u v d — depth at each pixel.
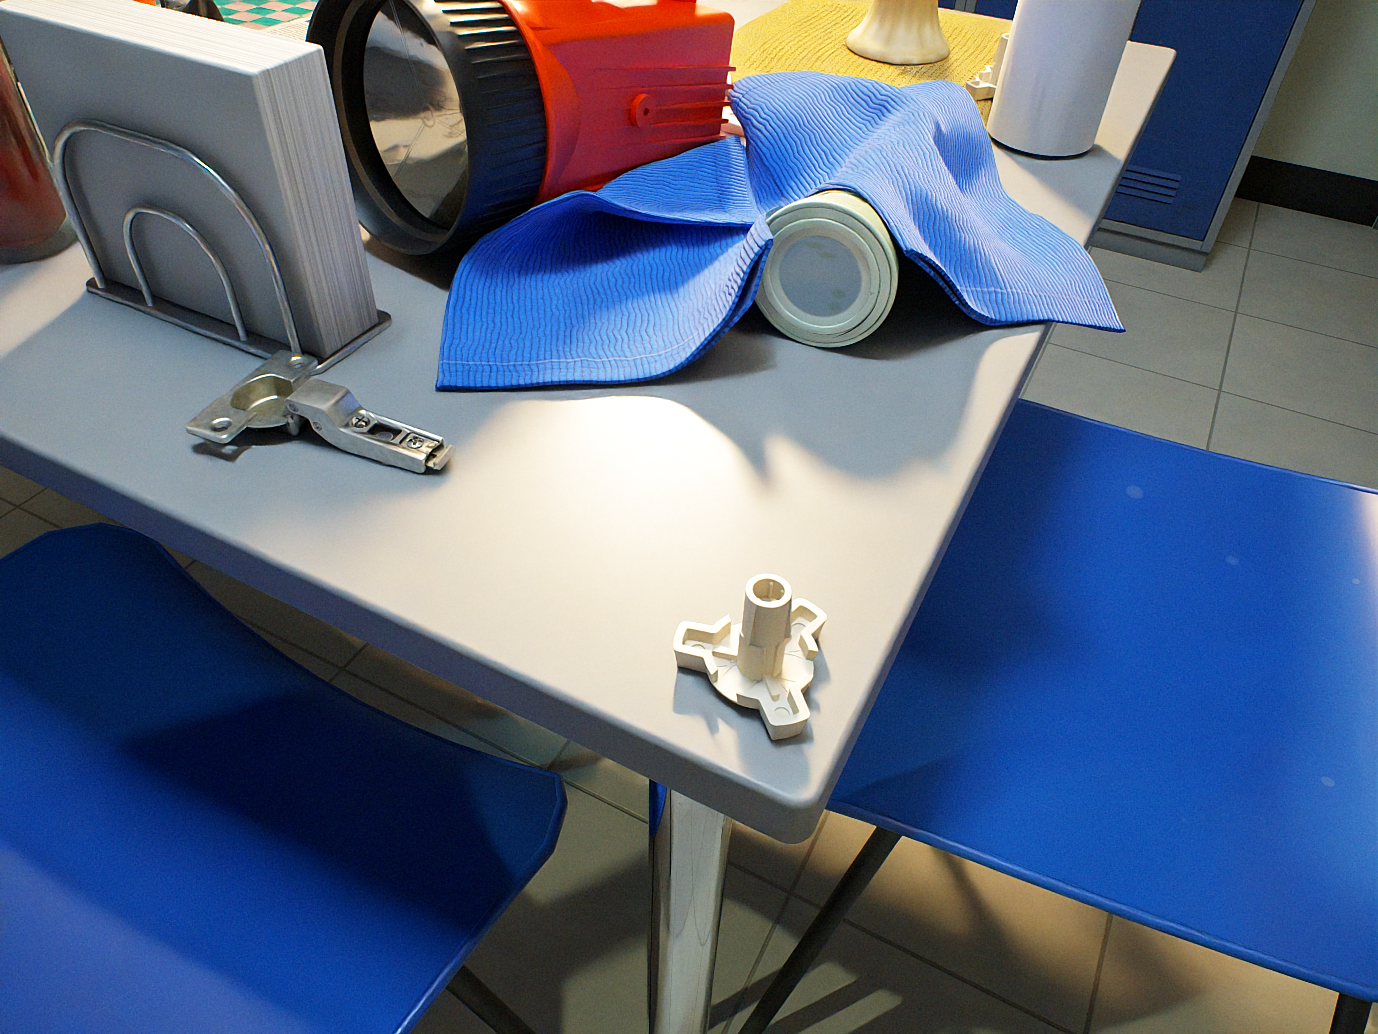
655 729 0.307
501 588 0.349
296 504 0.378
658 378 0.447
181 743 0.631
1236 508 0.816
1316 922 0.552
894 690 0.670
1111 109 0.713
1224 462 0.845
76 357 0.444
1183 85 1.878
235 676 0.671
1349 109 2.154
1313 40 2.112
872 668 0.328
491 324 0.468
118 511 0.393
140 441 0.402
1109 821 0.600
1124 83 0.754
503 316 0.473
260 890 0.557
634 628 0.337
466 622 0.337
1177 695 0.691
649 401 0.434
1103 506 0.820
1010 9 1.939
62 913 0.553
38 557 0.713
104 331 0.460
